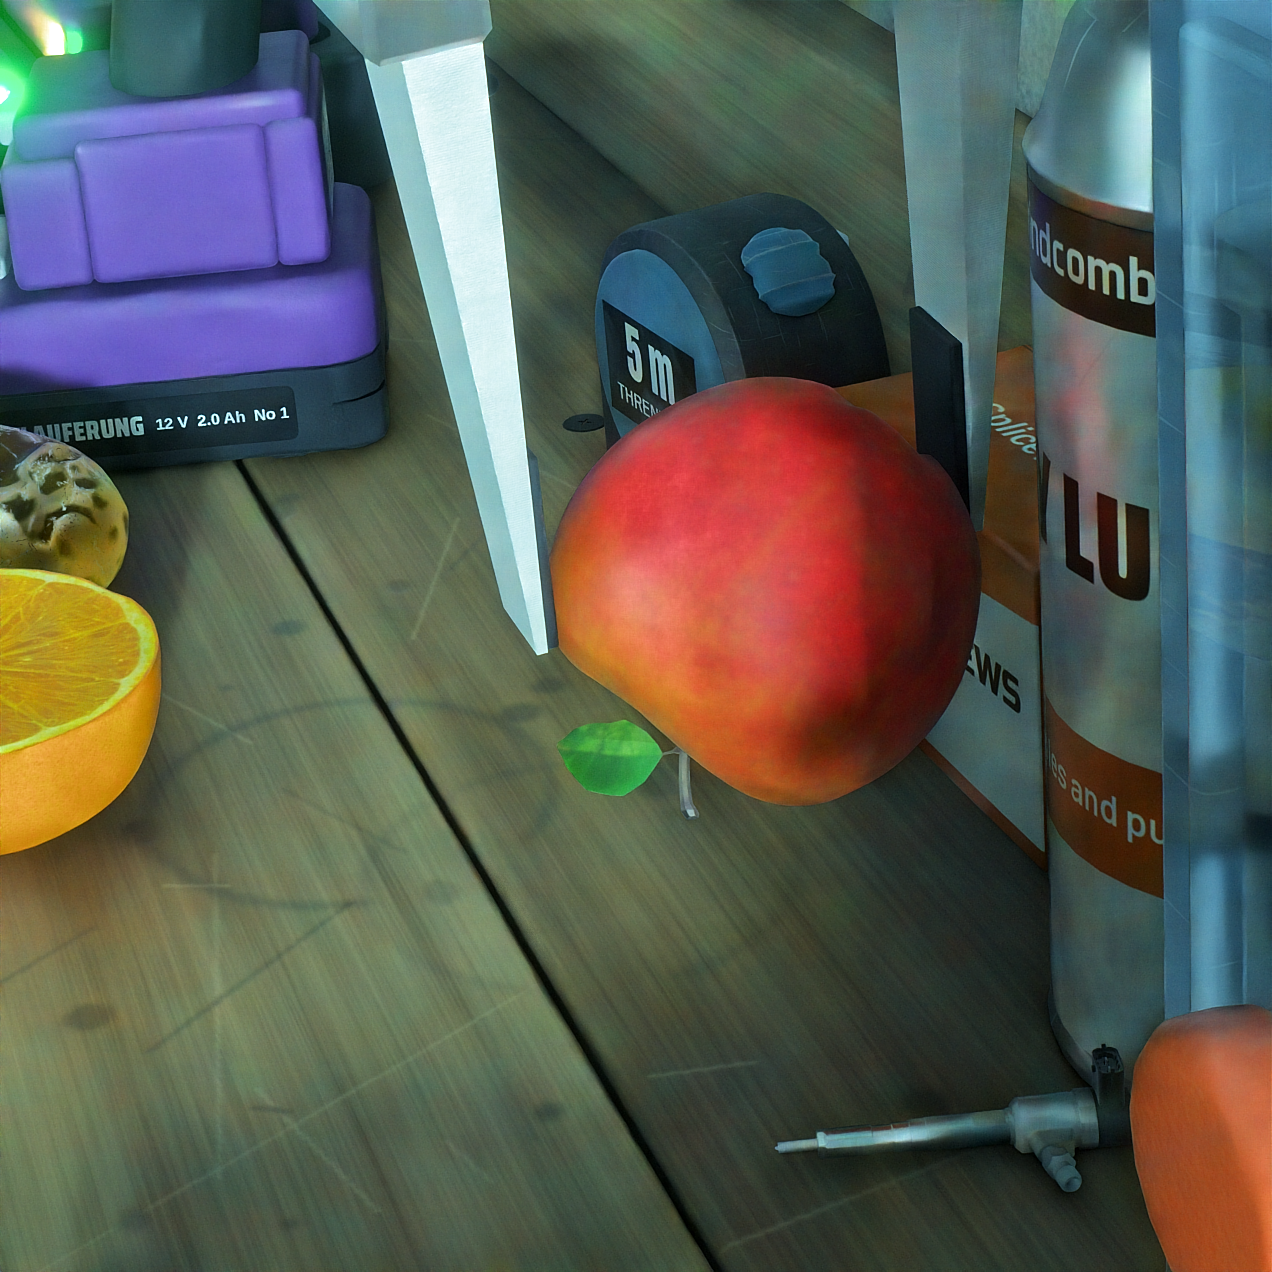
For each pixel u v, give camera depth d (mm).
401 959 518
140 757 559
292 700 606
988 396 464
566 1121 471
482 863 546
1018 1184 444
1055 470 432
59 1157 479
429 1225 452
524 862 541
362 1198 460
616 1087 480
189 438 709
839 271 613
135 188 698
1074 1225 434
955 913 509
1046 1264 427
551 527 663
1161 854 432
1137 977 443
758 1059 480
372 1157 469
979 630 520
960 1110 461
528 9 931
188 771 585
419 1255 446
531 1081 482
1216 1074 150
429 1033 497
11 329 703
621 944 514
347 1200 460
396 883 540
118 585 663
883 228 686
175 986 519
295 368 702
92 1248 457
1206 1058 151
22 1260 457
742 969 503
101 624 576
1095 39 409
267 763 584
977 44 437
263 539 675
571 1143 466
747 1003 494
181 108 694
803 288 607
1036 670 503
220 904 541
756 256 609
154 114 694
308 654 623
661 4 808
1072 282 416
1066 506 430
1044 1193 441
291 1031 503
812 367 608
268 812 568
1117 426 415
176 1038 505
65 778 543
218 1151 476
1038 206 422
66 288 711
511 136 904
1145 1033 445
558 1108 474
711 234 621
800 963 502
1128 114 402
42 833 552
